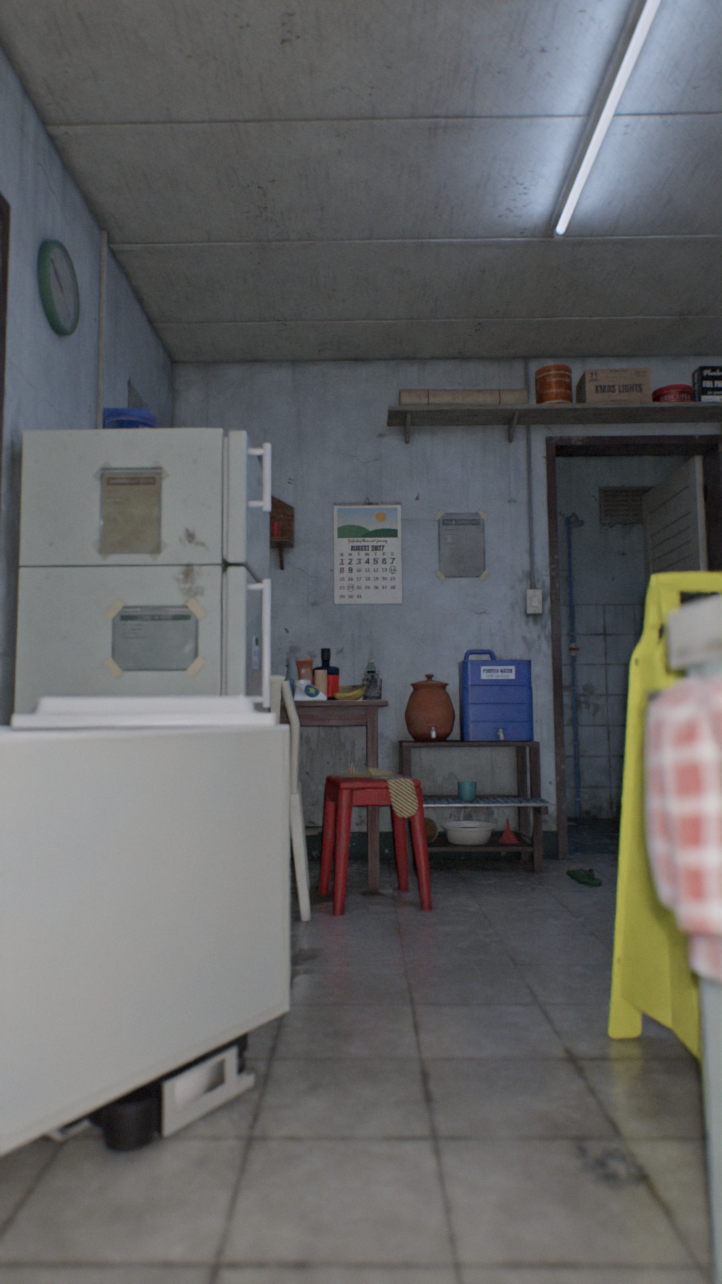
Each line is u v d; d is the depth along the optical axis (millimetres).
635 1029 1688
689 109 2353
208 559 2100
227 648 2079
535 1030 1733
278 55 2150
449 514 3931
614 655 5294
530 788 3499
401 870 3106
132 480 2120
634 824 1626
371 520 3930
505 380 3989
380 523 3928
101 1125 1332
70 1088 1155
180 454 2127
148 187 2684
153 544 2104
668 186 2698
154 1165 1223
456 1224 1077
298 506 3947
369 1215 1098
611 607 5323
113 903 1236
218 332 3704
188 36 2088
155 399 3672
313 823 3805
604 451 4047
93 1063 1189
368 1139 1294
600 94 2256
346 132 2437
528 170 2613
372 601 3893
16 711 2071
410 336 3757
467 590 3896
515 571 3900
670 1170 1200
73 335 2626
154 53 2141
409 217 2856
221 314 3538
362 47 2126
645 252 3084
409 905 2872
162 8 2005
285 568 3919
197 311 3510
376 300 3428
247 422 3990
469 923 2620
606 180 2665
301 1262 1004
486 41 2110
